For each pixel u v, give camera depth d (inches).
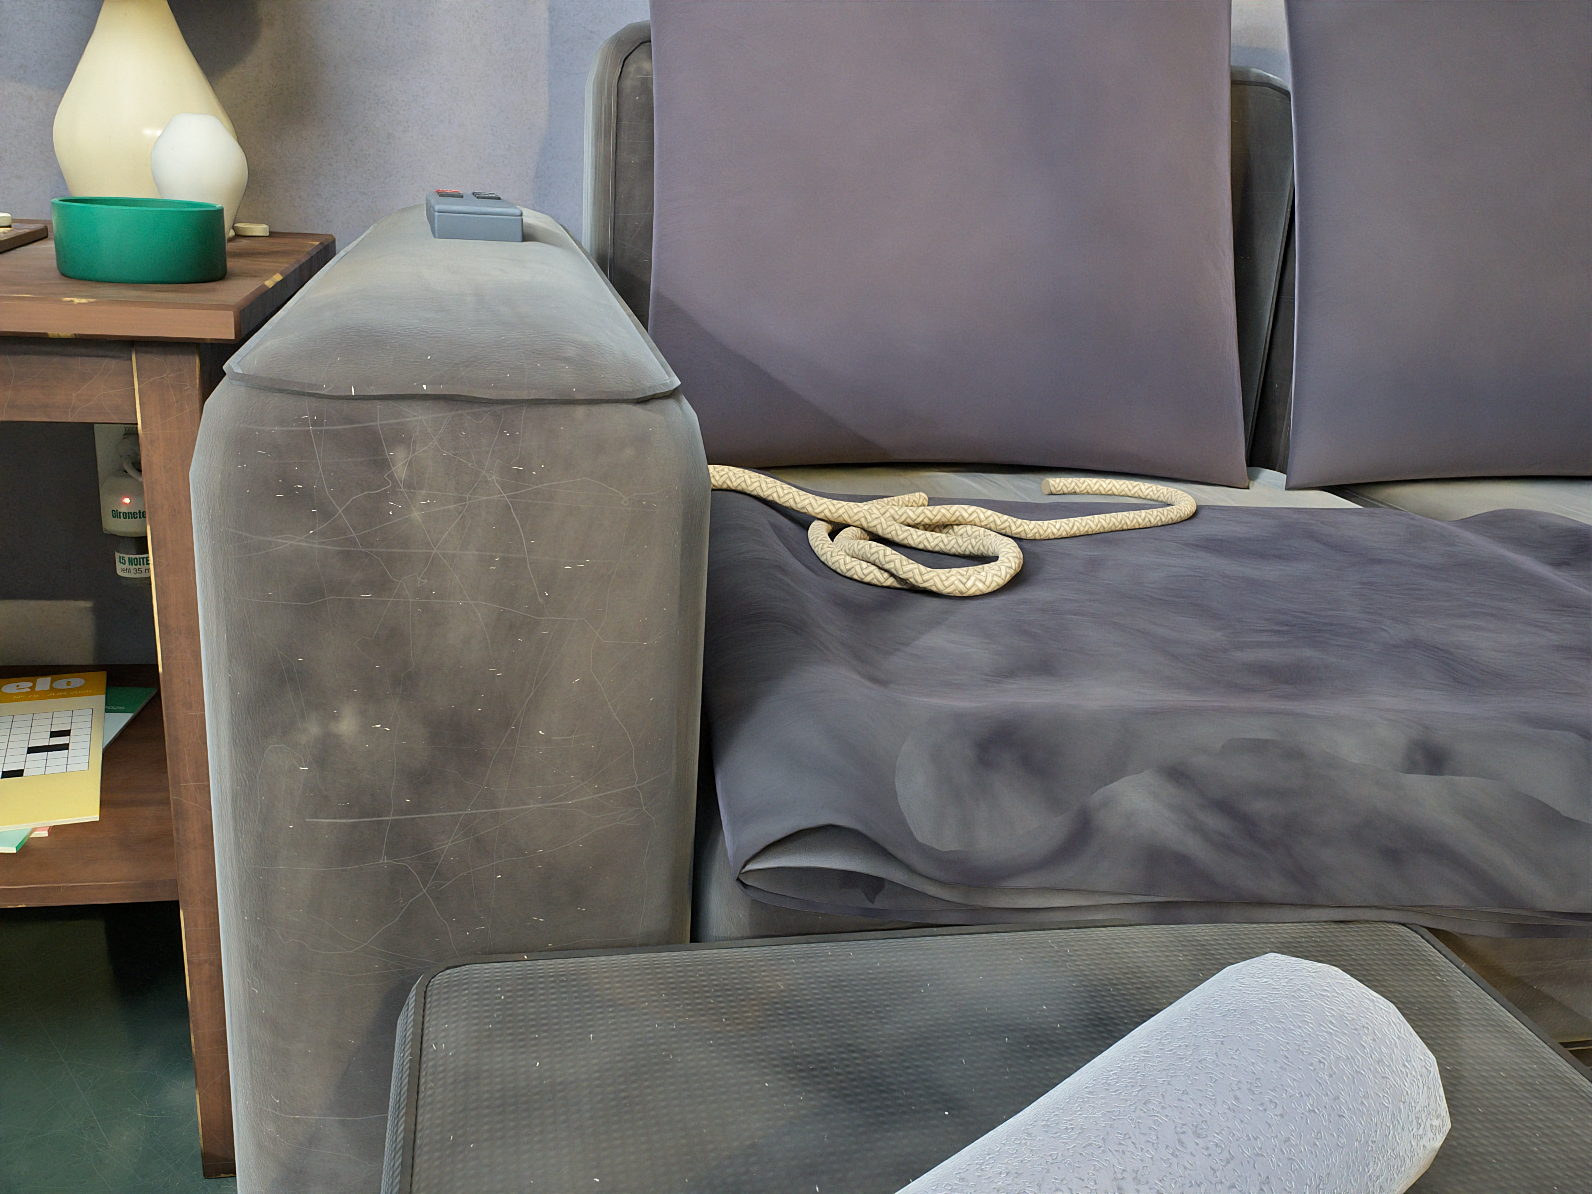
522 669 17.60
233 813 18.12
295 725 17.39
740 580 26.29
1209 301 39.62
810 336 36.96
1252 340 47.05
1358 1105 12.88
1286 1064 12.89
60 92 44.94
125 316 28.13
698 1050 16.23
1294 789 21.66
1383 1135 12.93
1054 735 21.49
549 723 17.89
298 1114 19.15
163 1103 38.47
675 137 37.40
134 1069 39.74
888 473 40.54
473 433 16.84
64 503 48.83
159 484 30.22
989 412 38.41
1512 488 44.46
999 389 38.17
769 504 33.21
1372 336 41.12
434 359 17.21
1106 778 21.11
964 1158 11.99
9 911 46.95
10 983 43.20
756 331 36.85
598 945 19.15
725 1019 16.89
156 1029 41.52
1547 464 42.86
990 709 22.03
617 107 41.17
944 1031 16.75
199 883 33.26
